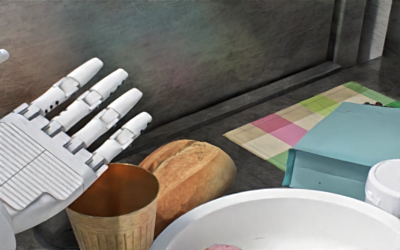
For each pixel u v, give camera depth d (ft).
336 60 3.720
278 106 3.319
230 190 2.790
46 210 1.601
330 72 3.619
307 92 3.429
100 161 1.782
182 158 2.545
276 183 2.830
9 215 1.512
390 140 2.734
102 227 2.050
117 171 2.246
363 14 3.658
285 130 3.145
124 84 2.939
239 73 3.349
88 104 1.867
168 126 3.167
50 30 2.585
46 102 1.800
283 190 2.436
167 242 2.236
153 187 2.186
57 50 2.648
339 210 2.380
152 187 2.193
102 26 2.719
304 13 3.417
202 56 3.138
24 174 1.601
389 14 3.693
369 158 2.615
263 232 2.490
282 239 2.498
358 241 2.402
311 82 3.562
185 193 2.450
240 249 2.259
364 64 3.674
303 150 2.653
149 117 1.904
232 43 3.214
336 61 3.724
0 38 2.476
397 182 2.327
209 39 3.111
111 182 2.264
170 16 2.905
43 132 1.724
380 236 2.319
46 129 1.760
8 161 1.603
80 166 1.715
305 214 2.438
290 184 2.782
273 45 3.397
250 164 2.935
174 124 3.181
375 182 2.326
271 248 2.480
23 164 1.616
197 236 2.359
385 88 3.470
